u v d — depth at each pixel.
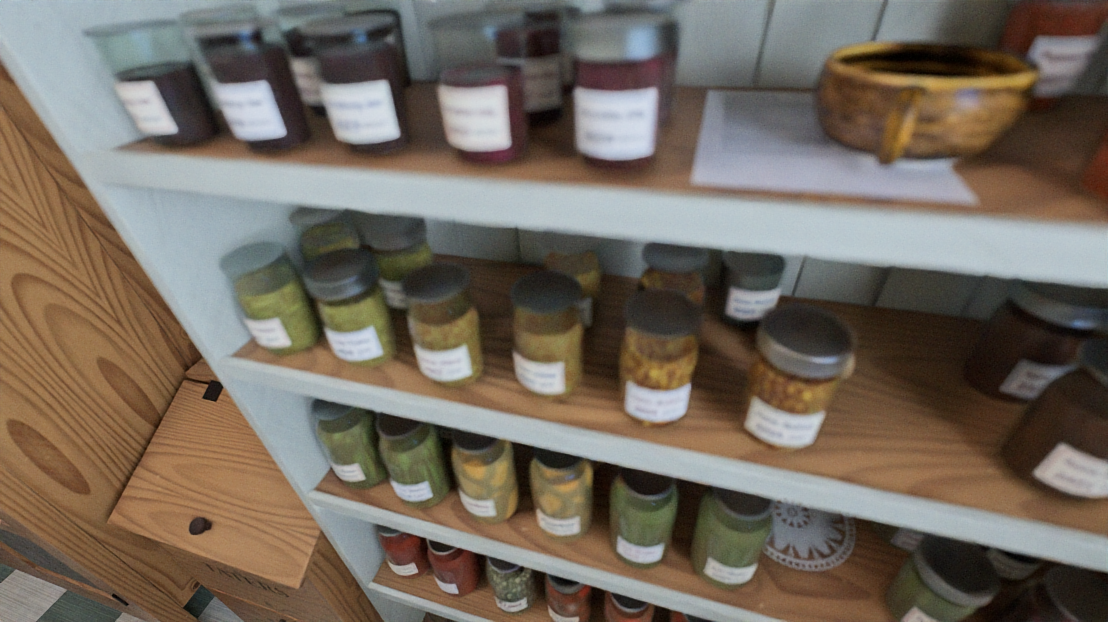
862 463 0.451
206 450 1.010
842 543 0.689
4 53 0.391
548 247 0.534
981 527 0.401
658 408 0.459
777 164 0.354
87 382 0.962
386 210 0.376
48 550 0.998
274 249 0.563
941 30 0.446
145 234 0.500
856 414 0.495
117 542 1.059
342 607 1.009
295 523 0.913
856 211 0.282
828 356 0.382
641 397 0.457
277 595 1.048
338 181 0.373
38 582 1.501
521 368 0.502
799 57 0.490
